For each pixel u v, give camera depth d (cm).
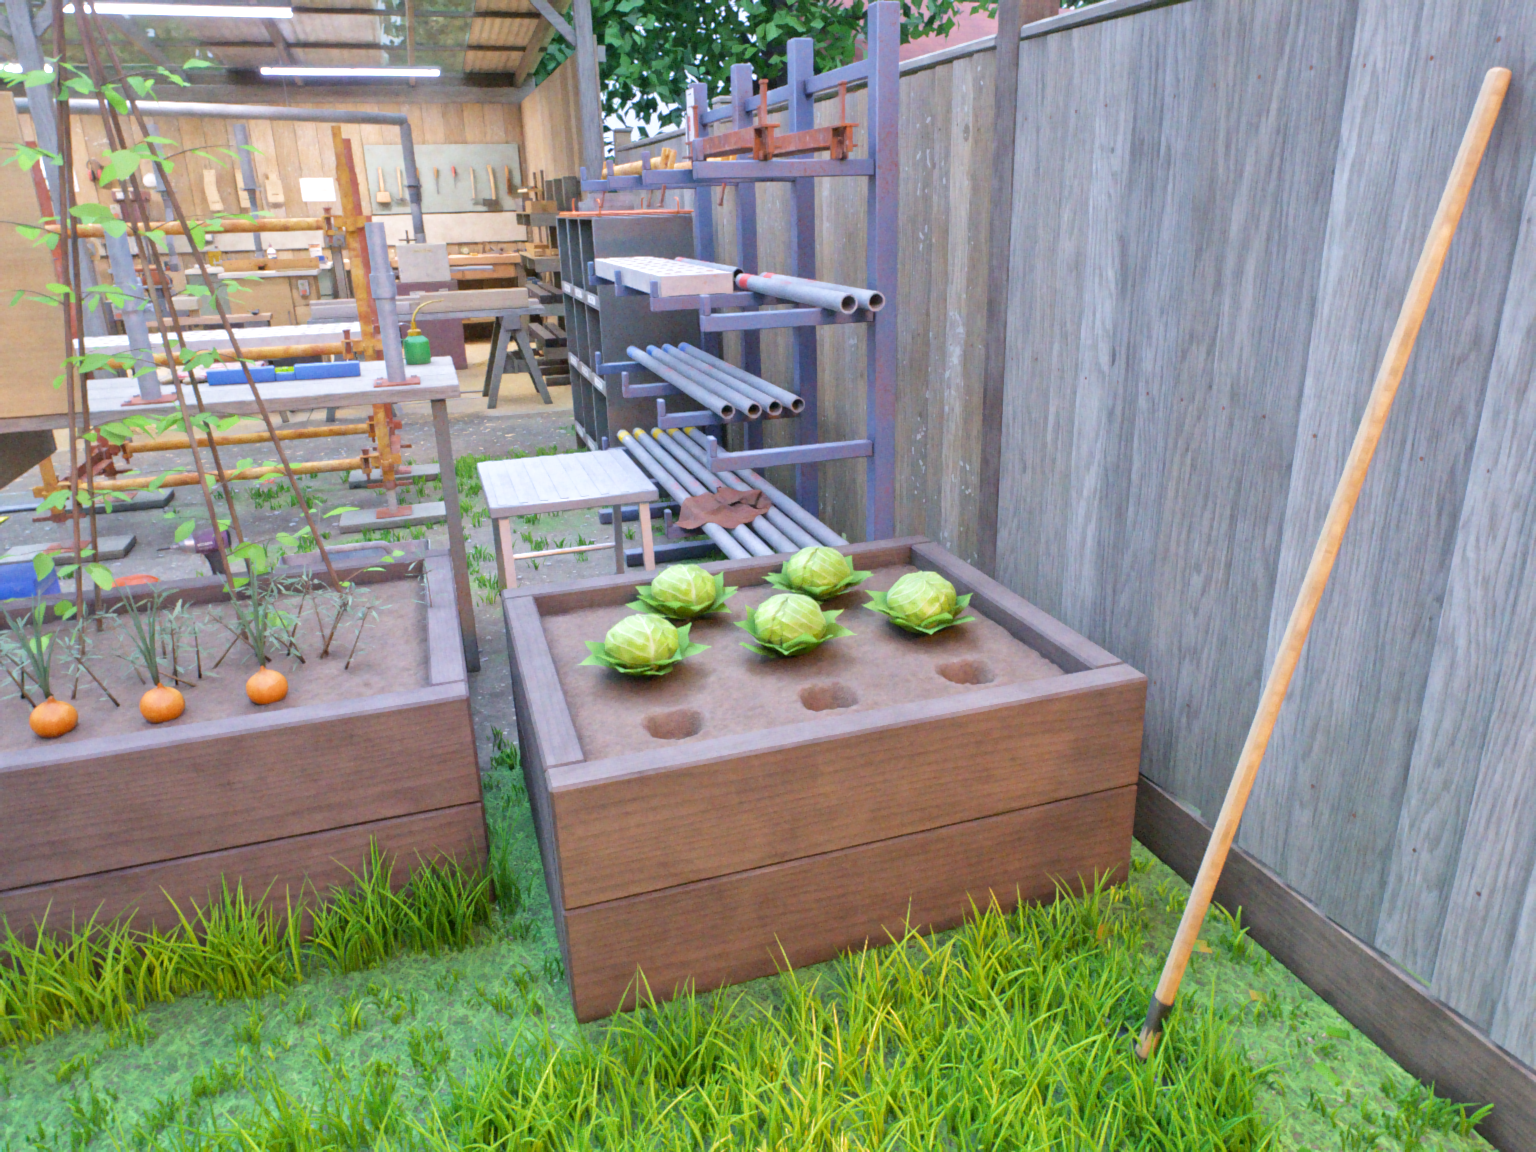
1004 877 196.9
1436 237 132.0
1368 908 166.5
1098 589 224.8
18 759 174.5
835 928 187.6
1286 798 180.8
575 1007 175.3
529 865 219.7
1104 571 222.1
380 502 496.9
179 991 185.0
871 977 176.2
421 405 739.2
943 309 276.3
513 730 276.5
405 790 195.0
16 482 553.1
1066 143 215.1
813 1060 161.6
